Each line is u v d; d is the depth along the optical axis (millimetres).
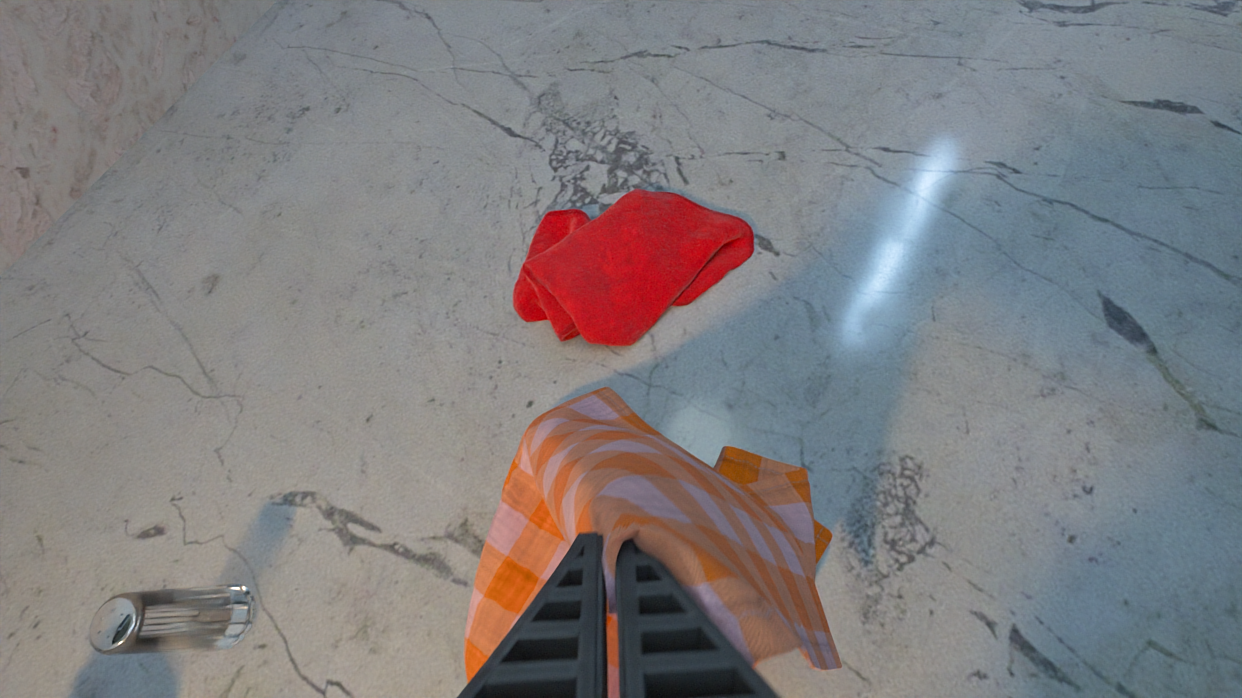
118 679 358
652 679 86
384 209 475
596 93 495
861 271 402
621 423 364
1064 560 320
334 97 532
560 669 87
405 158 493
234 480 399
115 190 521
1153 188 399
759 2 512
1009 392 358
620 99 489
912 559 330
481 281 437
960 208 411
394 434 398
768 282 407
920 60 466
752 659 98
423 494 379
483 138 491
